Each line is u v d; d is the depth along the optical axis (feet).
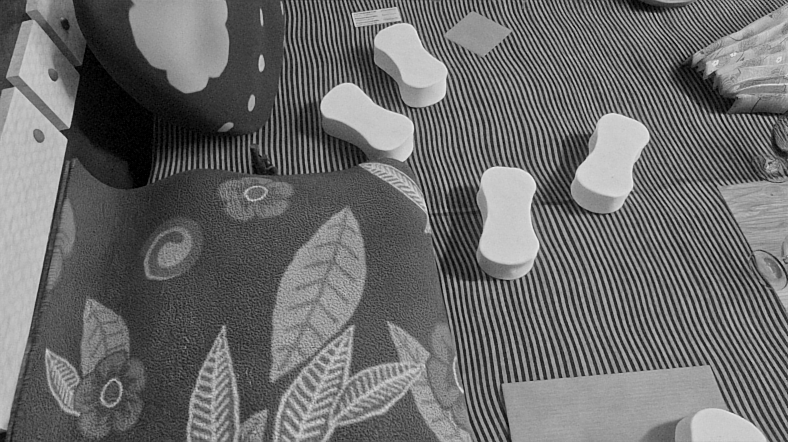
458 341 2.690
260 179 2.796
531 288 2.834
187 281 2.392
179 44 2.563
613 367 2.621
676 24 3.873
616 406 2.515
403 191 2.747
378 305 2.349
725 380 2.587
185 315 2.288
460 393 2.421
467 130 3.380
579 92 3.541
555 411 2.504
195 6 2.627
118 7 2.486
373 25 3.879
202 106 2.752
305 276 2.368
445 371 2.384
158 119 3.434
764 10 3.947
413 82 3.337
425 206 2.824
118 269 2.578
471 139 3.344
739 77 3.385
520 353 2.658
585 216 3.057
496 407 2.527
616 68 3.651
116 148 3.224
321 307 2.302
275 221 2.530
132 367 2.182
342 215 2.601
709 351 2.659
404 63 3.431
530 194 2.918
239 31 2.843
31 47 2.526
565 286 2.839
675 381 2.572
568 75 3.619
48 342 2.182
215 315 2.277
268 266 2.381
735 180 3.180
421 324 2.396
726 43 3.569
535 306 2.783
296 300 2.302
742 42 3.532
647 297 2.806
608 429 2.463
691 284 2.842
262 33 3.134
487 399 2.546
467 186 3.165
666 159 3.260
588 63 3.676
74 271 2.464
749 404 2.530
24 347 2.117
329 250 2.471
